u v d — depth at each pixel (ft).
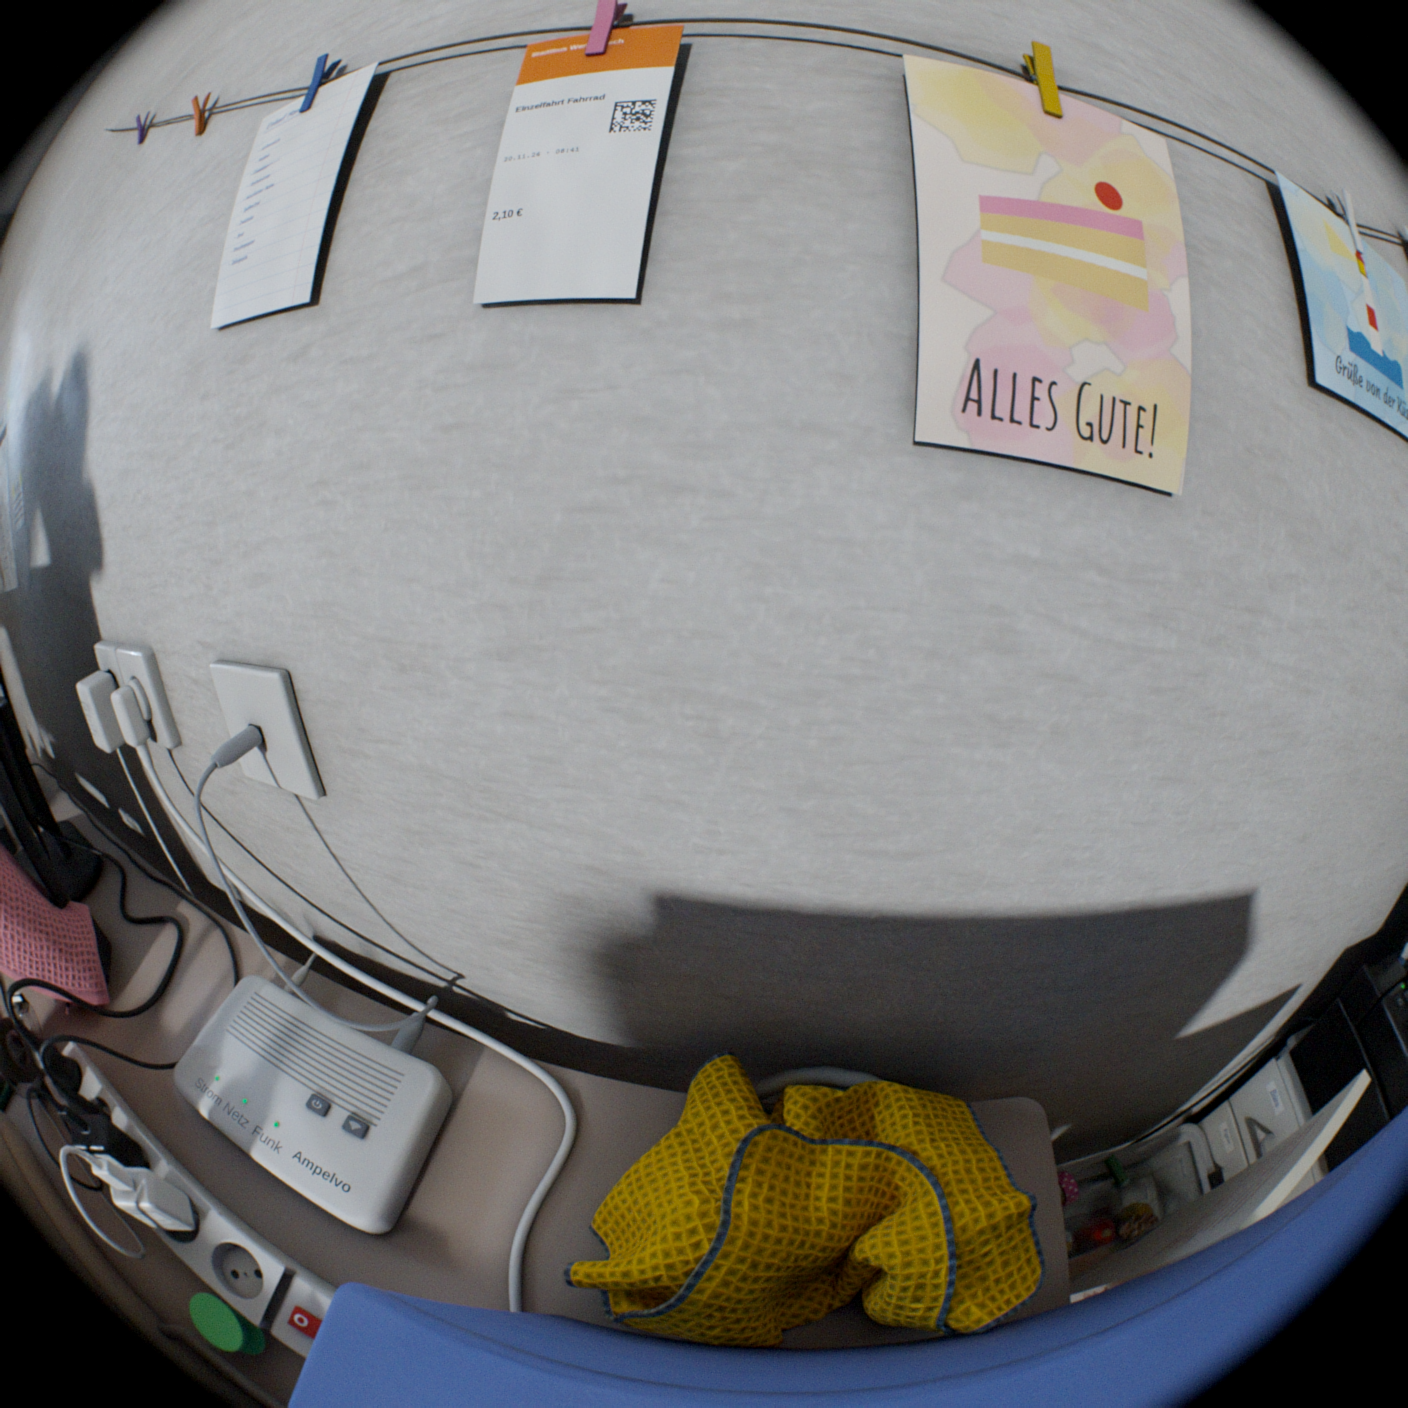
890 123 0.351
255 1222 0.371
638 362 0.514
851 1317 0.425
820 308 0.465
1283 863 0.621
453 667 0.697
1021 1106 0.787
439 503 0.607
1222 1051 0.912
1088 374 0.415
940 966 0.798
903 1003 0.851
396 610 0.676
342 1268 0.375
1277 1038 0.844
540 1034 1.082
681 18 0.284
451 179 0.427
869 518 0.546
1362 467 0.334
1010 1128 0.744
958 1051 0.911
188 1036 0.693
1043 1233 0.492
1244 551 0.459
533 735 0.720
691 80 0.353
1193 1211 0.500
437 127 0.389
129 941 0.840
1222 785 0.589
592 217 0.429
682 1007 0.932
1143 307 0.360
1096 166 0.292
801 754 0.670
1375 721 0.468
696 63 0.340
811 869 0.742
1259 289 0.303
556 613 0.643
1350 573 0.407
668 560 0.598
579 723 0.700
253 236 0.432
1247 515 0.440
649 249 0.459
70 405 0.601
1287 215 0.210
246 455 0.611
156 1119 0.441
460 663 0.693
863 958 0.808
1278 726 0.532
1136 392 0.407
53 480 0.711
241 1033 0.702
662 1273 0.426
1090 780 0.623
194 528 0.681
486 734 0.733
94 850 1.007
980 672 0.592
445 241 0.467
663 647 0.640
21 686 1.382
